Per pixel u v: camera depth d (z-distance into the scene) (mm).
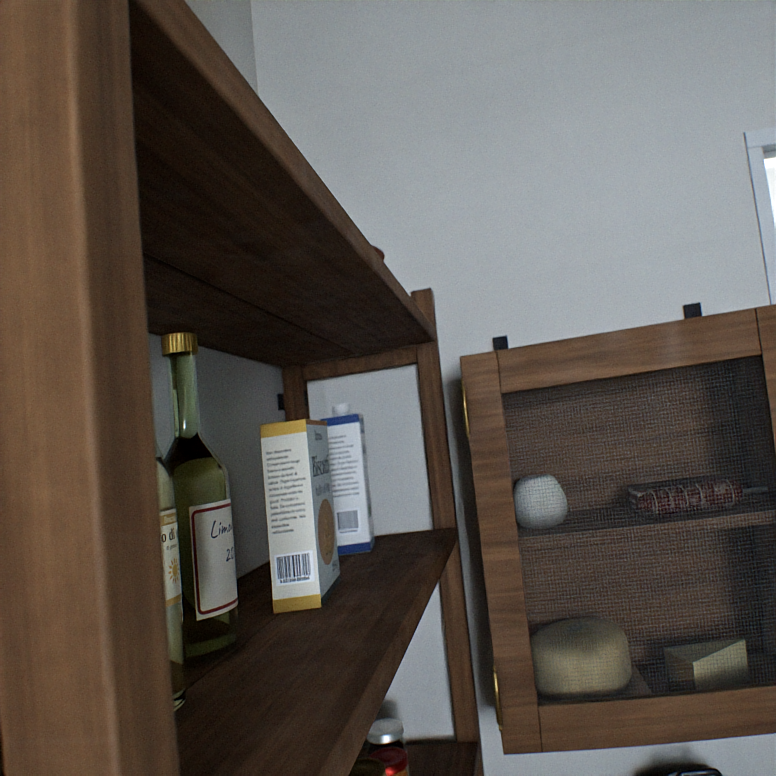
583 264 1229
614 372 937
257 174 411
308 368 1279
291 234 528
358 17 1353
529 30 1277
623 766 1163
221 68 319
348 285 715
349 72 1351
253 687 498
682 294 1189
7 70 202
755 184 1170
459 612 1186
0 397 195
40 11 201
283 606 726
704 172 1193
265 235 522
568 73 1256
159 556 214
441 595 1196
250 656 580
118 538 193
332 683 482
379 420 1294
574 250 1234
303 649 577
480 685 1224
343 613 682
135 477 206
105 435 193
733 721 877
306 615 697
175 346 618
